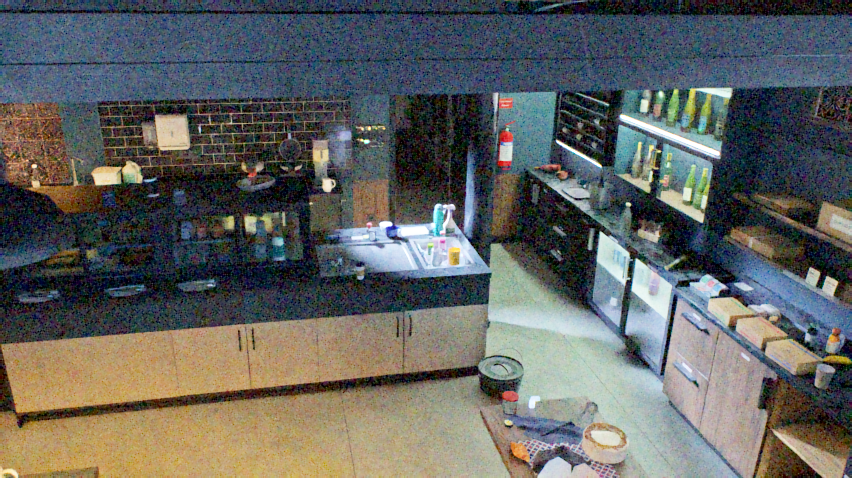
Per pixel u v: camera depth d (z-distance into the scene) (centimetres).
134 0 242.8
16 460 409.8
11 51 78.3
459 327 477.2
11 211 176.2
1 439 428.2
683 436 439.0
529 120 714.8
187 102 629.7
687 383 437.0
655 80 95.8
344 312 454.2
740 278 458.5
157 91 83.0
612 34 92.1
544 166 707.8
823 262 386.9
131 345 432.4
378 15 85.0
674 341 448.9
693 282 457.8
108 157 633.6
